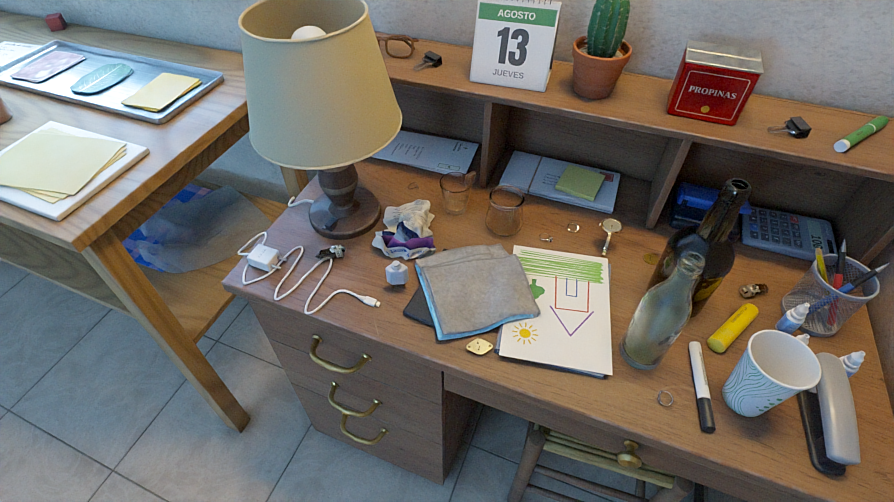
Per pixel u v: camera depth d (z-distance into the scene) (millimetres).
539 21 741
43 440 1369
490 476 1277
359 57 627
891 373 671
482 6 757
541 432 922
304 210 921
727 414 625
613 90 790
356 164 1016
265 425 1389
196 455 1333
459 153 1023
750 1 700
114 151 856
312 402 1136
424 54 862
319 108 630
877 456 582
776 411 626
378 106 681
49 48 1200
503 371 678
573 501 1096
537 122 962
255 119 675
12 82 1086
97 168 822
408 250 809
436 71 849
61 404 1445
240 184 1575
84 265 1251
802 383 568
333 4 709
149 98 1000
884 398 632
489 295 745
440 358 694
